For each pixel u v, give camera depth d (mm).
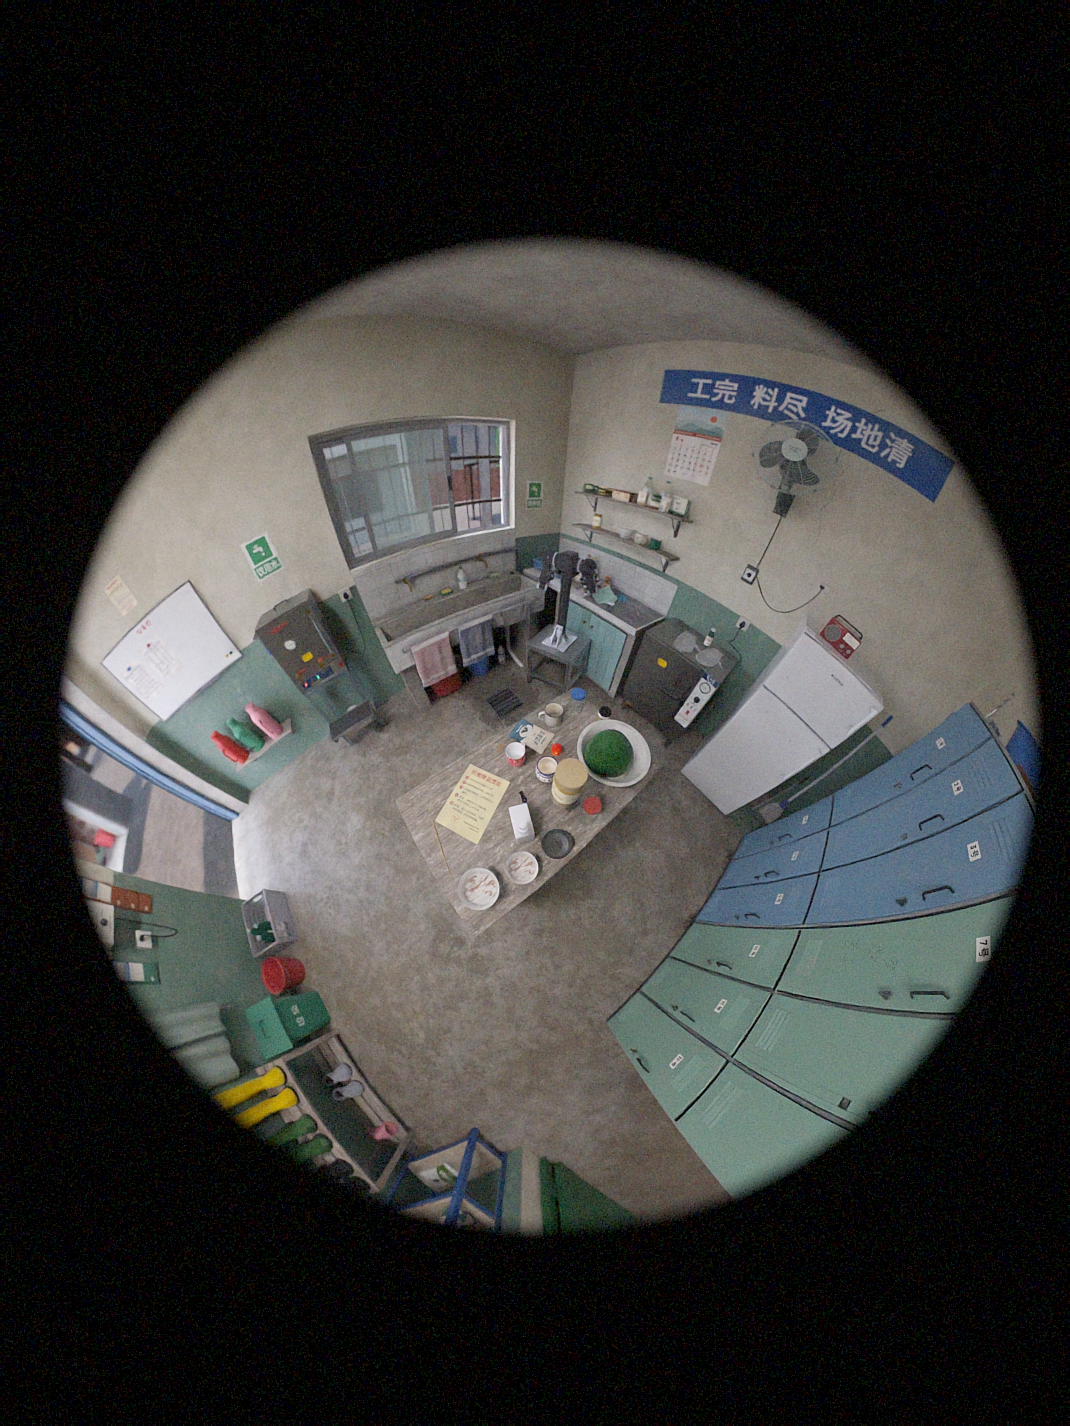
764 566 1097
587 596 1986
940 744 308
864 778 702
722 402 578
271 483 528
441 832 910
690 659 1486
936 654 416
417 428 865
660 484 1246
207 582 554
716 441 789
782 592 1095
